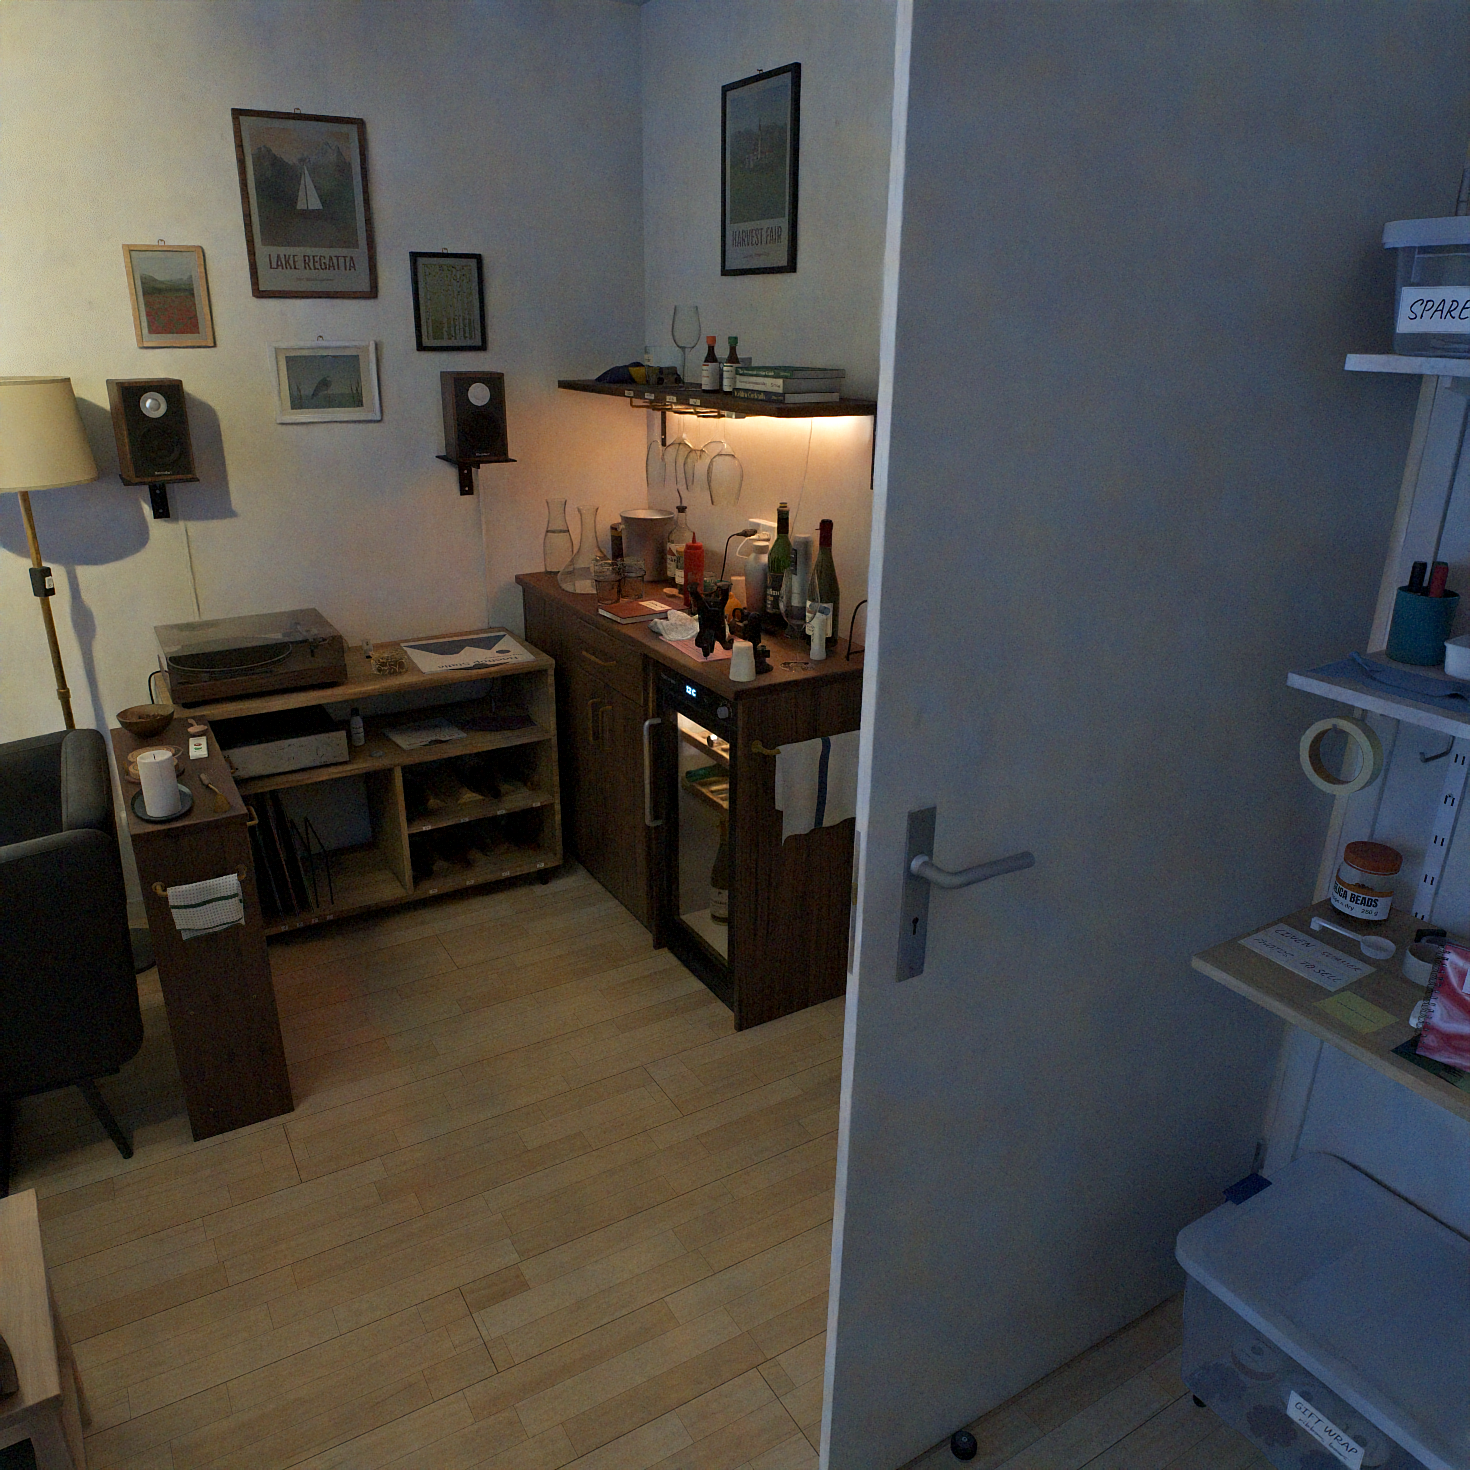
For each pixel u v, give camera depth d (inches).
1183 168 44.97
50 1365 51.52
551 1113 95.06
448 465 127.81
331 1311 75.39
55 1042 81.99
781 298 109.78
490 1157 89.89
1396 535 62.07
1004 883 53.02
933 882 48.17
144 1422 67.16
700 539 132.31
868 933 49.17
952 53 37.82
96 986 82.33
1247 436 52.28
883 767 46.52
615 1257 80.34
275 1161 88.96
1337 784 58.05
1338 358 54.12
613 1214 84.28
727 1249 81.18
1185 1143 70.77
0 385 92.14
